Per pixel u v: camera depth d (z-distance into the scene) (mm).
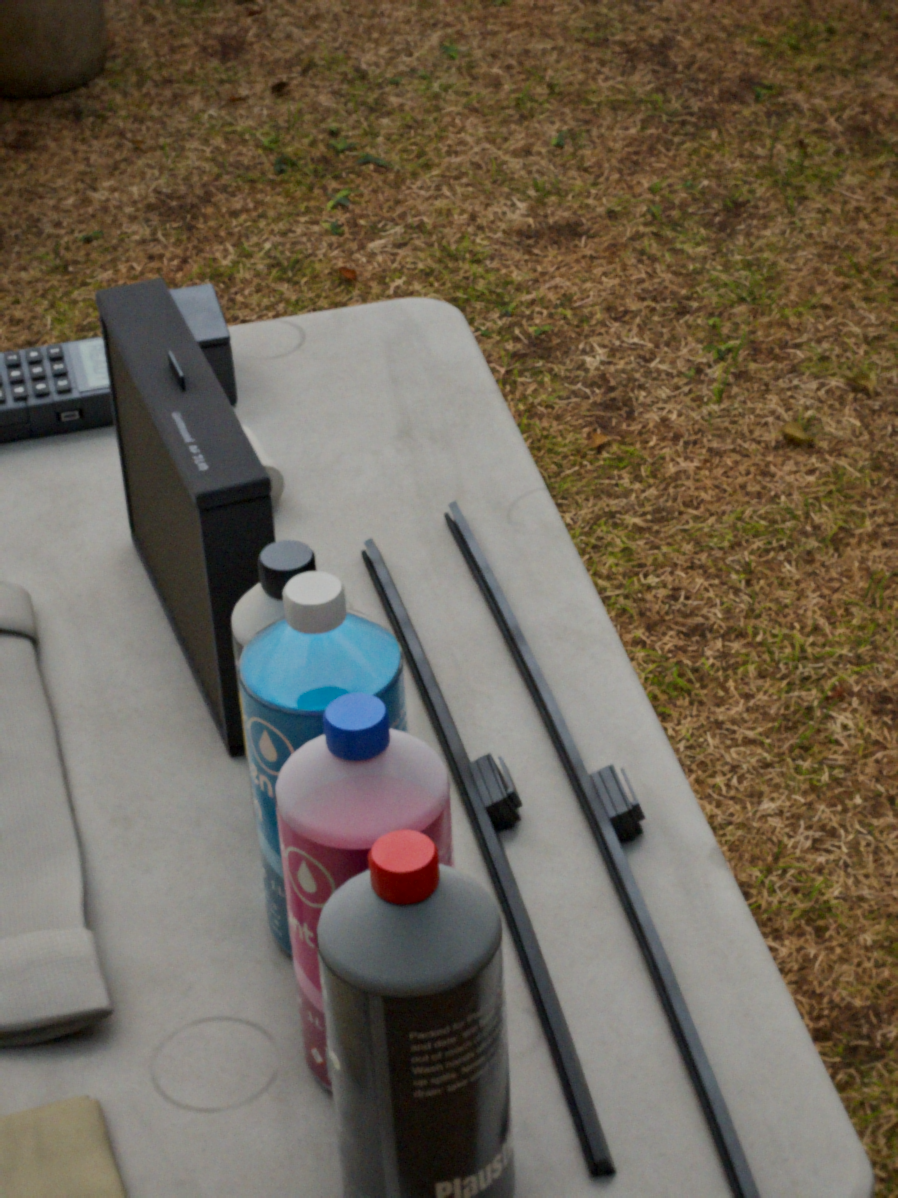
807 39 4149
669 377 3407
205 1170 1417
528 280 3612
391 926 1259
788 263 3614
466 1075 1295
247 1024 1500
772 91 4007
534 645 1758
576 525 3162
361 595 1810
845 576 3060
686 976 1513
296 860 1363
